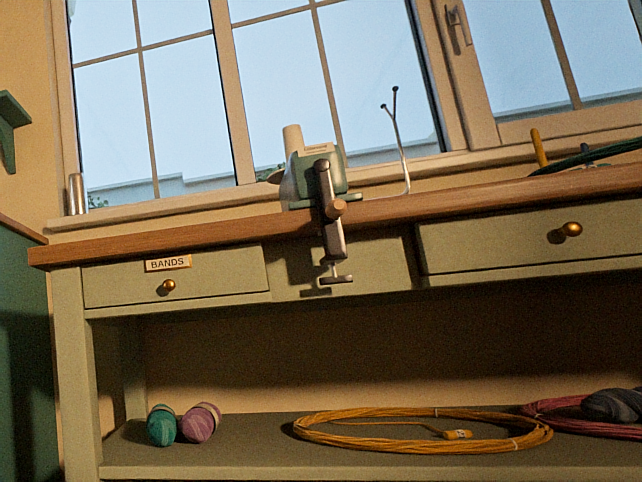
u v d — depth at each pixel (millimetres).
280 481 1277
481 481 666
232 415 1254
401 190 1300
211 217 1441
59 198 1616
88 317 862
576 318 1145
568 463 653
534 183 664
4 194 1667
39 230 1605
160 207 1437
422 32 1427
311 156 753
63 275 883
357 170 1292
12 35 1763
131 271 851
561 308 1157
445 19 1391
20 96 1711
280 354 1325
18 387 1250
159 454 881
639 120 1219
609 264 654
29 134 1675
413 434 890
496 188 676
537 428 784
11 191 1661
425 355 1224
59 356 861
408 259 752
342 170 739
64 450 831
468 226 709
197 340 1397
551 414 975
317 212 734
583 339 1135
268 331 1344
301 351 1311
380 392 1241
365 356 1264
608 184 639
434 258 716
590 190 644
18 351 1281
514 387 1160
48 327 1522
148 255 858
